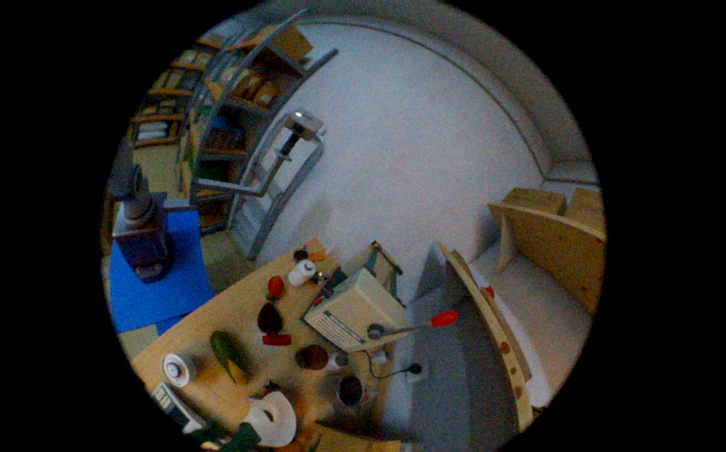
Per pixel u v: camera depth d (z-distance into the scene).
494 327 0.138
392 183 0.641
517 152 0.336
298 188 0.787
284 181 0.800
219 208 1.105
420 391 0.282
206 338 0.173
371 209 0.709
